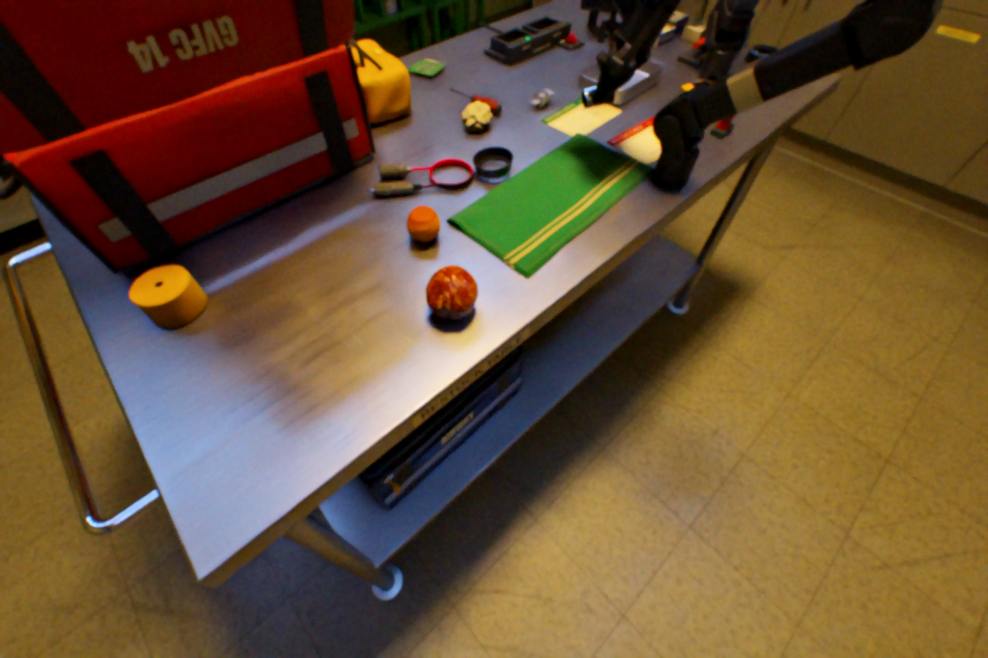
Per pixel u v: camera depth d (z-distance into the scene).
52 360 1.575
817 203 2.062
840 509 1.244
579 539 1.204
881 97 1.873
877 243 1.895
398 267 0.651
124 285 0.635
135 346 0.570
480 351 0.560
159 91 0.518
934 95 1.753
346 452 0.482
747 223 1.982
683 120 0.666
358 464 0.488
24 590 1.144
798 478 1.297
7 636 1.085
